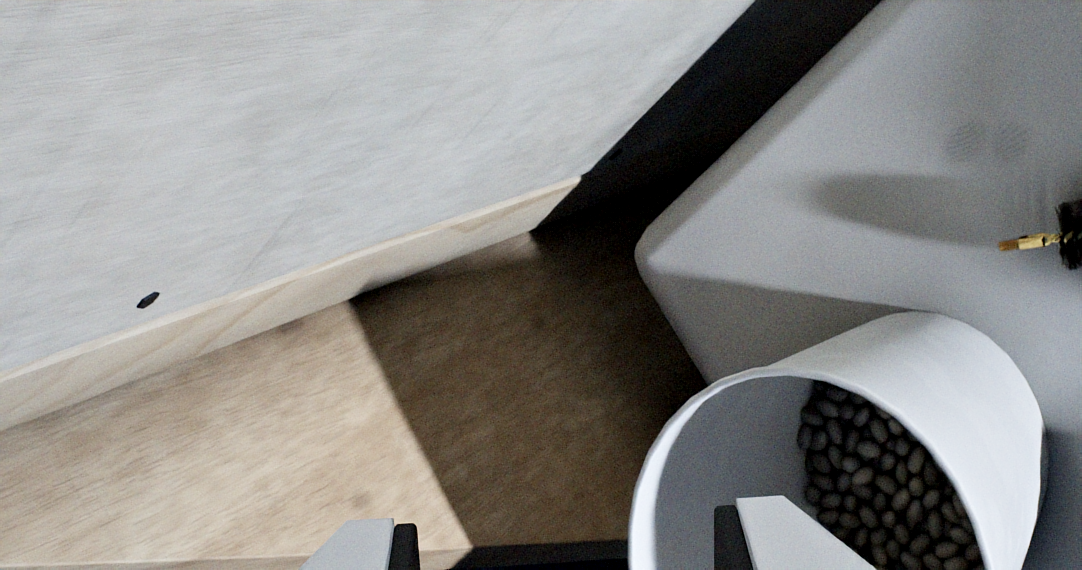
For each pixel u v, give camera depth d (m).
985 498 0.458
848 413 0.587
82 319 0.403
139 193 0.359
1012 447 0.506
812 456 0.605
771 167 0.604
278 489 0.501
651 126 0.677
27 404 0.428
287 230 0.457
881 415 0.581
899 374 0.482
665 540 0.524
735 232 0.618
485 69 0.456
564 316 0.676
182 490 0.472
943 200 0.567
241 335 0.516
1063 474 0.560
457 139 0.497
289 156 0.406
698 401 0.482
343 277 0.542
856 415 0.589
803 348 0.611
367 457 0.539
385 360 0.574
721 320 0.629
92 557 0.435
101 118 0.313
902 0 0.564
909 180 0.573
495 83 0.474
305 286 0.519
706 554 0.546
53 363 0.414
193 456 0.483
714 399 0.500
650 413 0.683
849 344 0.510
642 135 0.681
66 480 0.443
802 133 0.594
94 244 0.366
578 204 0.711
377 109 0.422
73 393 0.447
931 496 0.577
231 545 0.474
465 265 0.643
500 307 0.645
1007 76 0.545
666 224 0.638
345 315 0.571
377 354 0.573
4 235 0.328
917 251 0.577
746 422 0.557
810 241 0.600
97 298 0.397
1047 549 0.569
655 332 0.723
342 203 0.472
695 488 0.538
